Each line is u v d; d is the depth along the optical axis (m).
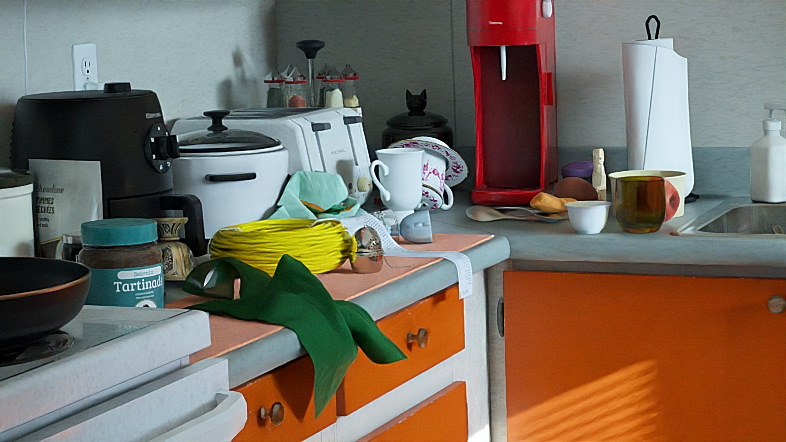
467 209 3.221
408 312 2.727
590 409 3.037
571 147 3.560
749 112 3.439
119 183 2.696
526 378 3.071
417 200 3.187
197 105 3.474
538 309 3.048
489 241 2.965
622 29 3.508
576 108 3.561
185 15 3.425
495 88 3.473
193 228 2.736
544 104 3.432
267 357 2.210
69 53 3.068
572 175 3.388
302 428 2.401
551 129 3.489
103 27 3.164
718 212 3.200
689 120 3.483
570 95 3.562
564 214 3.194
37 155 2.697
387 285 2.586
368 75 3.710
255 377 2.294
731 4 3.426
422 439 2.787
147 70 3.302
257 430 2.282
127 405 1.832
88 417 1.776
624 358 3.004
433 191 3.296
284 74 3.558
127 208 2.705
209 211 2.942
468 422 3.025
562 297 3.030
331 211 3.060
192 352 1.987
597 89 3.541
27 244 2.540
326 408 2.468
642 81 3.332
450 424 2.894
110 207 2.694
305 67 3.758
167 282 2.679
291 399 2.369
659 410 2.994
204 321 2.013
